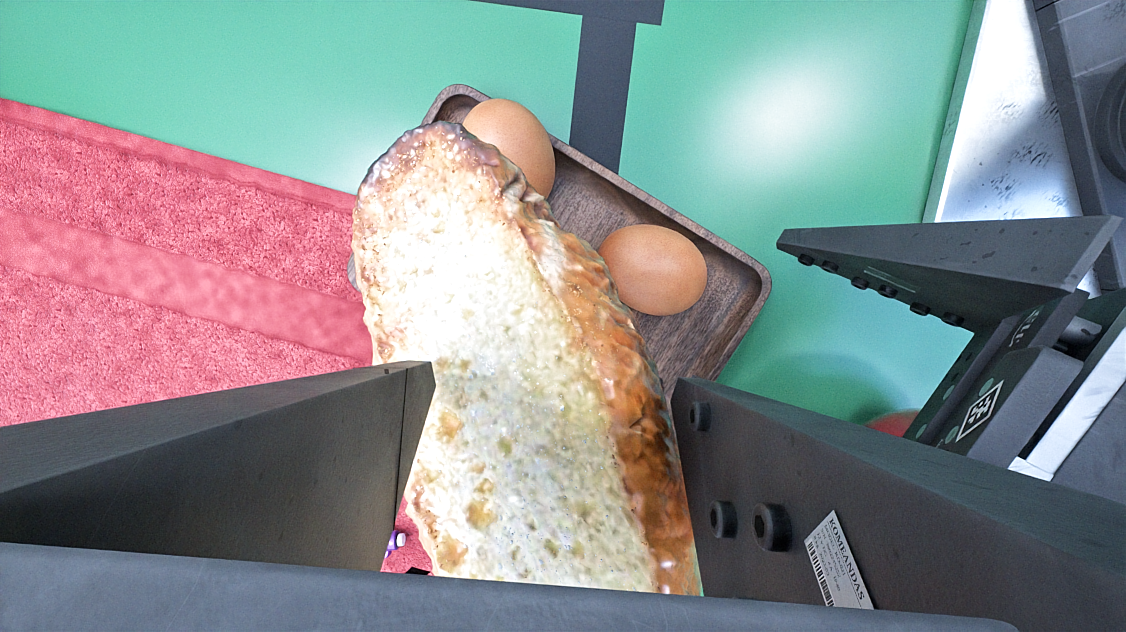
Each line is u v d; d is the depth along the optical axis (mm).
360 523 80
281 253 264
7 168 261
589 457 108
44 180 261
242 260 265
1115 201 235
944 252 133
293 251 264
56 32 254
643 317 258
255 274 266
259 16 251
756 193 259
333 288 267
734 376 274
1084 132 232
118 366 276
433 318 131
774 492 64
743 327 245
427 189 136
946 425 144
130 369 276
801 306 268
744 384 275
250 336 272
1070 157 242
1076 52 226
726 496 82
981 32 236
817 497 54
